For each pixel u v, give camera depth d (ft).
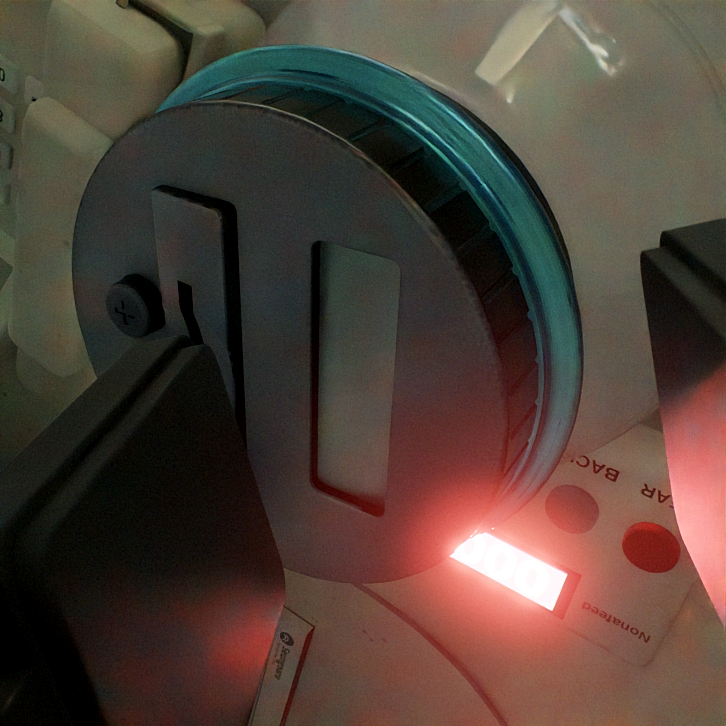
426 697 1.468
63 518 0.169
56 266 1.079
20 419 1.775
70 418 0.213
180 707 0.203
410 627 1.409
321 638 1.555
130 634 0.186
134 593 0.192
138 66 0.920
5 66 1.151
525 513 1.045
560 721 1.318
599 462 0.956
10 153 1.231
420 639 1.409
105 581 0.180
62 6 0.935
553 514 1.006
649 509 0.949
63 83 0.975
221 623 0.237
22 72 1.150
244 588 0.259
